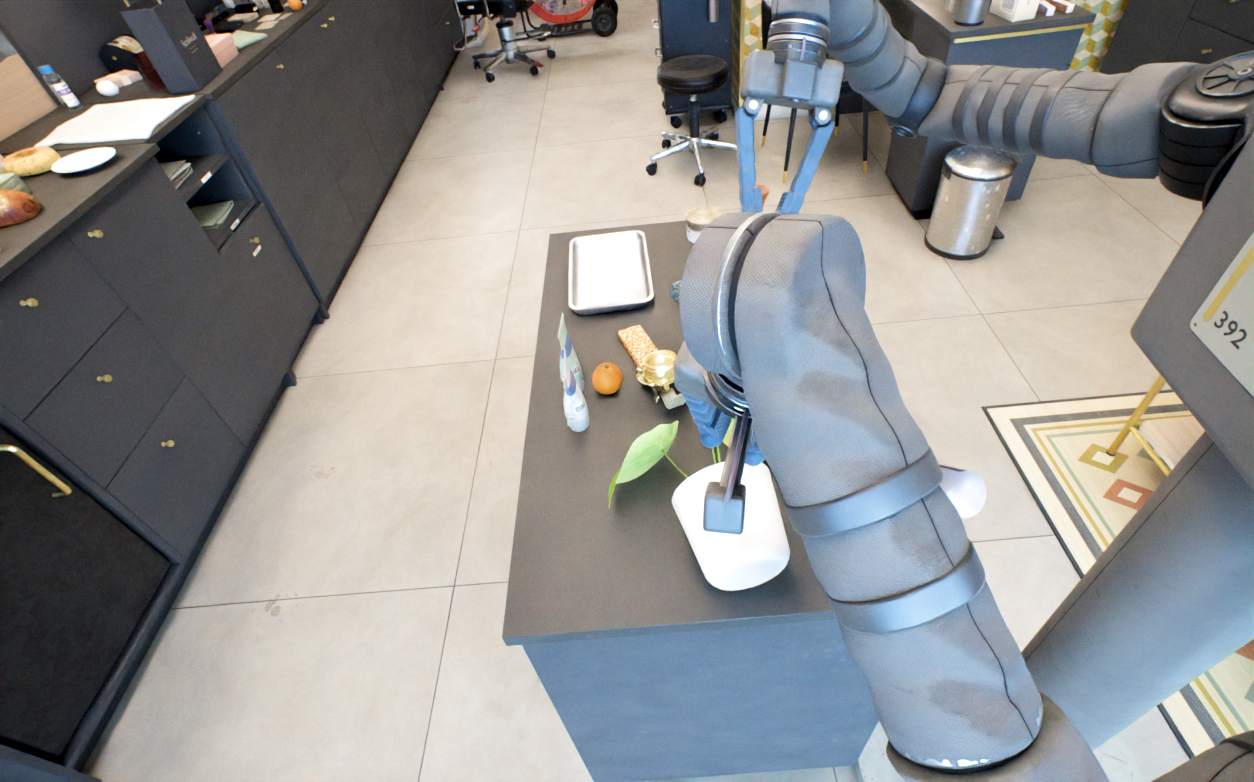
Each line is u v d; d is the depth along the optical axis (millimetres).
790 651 841
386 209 3240
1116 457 1790
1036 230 2618
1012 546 1631
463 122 3976
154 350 1663
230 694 1535
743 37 3305
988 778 270
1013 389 2011
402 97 3583
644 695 929
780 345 272
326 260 2585
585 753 1114
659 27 3335
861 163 3153
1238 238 542
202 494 1786
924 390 2041
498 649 1557
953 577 273
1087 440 1840
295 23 2506
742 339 285
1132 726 1324
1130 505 1679
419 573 1727
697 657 841
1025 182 2624
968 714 271
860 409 276
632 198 3094
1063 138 714
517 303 2565
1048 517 1674
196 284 1836
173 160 2064
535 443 960
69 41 2030
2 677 1248
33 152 1620
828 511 281
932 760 281
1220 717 1321
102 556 1467
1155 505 693
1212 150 591
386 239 3023
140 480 1584
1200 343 584
